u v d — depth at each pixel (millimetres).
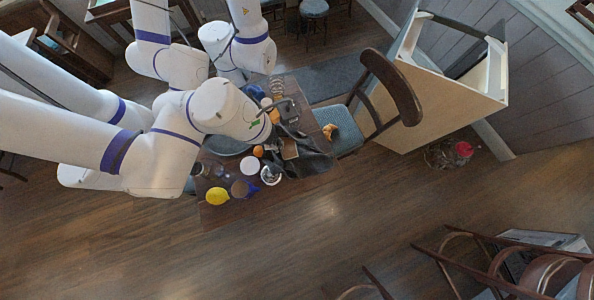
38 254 1248
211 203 653
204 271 1224
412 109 715
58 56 1438
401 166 1506
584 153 1531
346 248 1273
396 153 1552
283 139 713
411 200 1396
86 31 1747
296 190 715
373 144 1588
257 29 588
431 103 935
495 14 1179
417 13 979
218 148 784
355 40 2127
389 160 1528
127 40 2006
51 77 347
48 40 1434
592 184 1408
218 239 1304
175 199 1419
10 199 1416
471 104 813
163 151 281
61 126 208
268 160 750
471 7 1302
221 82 266
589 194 1374
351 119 1138
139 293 1167
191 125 311
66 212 1377
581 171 1460
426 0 1611
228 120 270
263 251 1272
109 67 1936
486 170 1481
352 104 1757
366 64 889
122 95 1846
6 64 274
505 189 1414
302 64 1973
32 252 1252
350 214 1363
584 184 1411
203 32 679
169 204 1404
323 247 1278
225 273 1219
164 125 293
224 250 1276
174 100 309
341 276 1206
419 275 1196
